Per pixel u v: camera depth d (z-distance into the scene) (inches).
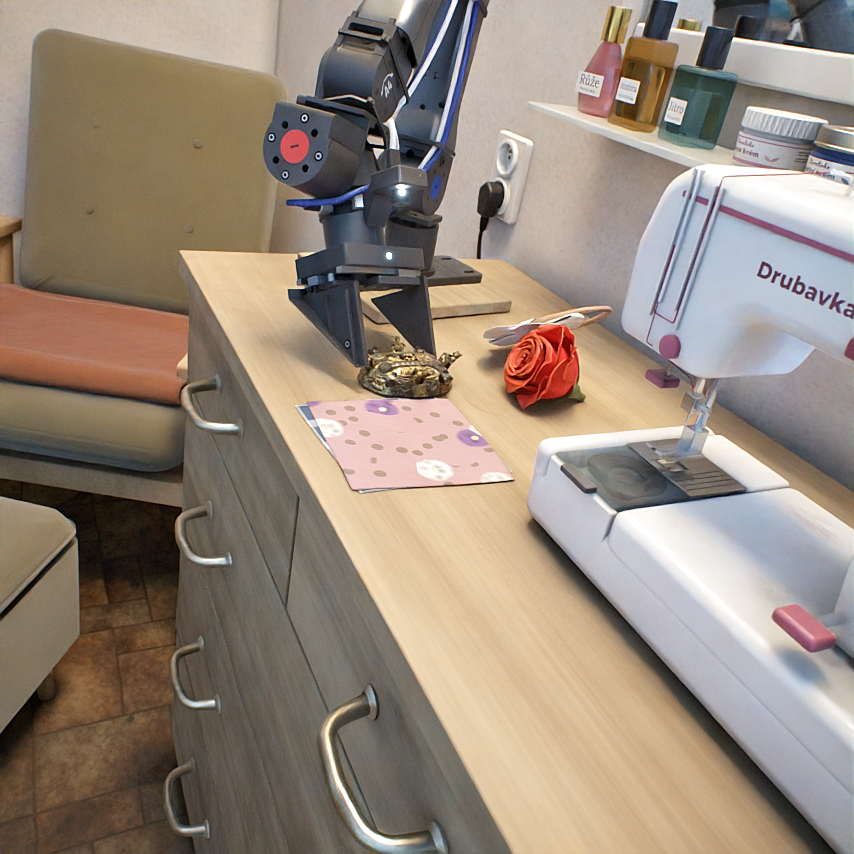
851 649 14.94
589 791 14.73
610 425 28.42
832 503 26.05
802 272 15.27
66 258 71.50
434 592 18.82
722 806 14.98
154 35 77.56
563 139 41.04
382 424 25.56
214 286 33.88
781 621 14.62
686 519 18.59
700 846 14.18
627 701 16.83
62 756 51.15
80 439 54.87
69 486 57.75
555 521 20.54
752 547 18.01
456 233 51.39
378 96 28.07
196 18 78.36
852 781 13.61
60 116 69.37
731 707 15.75
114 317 67.33
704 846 14.19
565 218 41.22
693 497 19.68
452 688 16.30
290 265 37.98
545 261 42.96
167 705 55.63
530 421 27.63
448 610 18.35
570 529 19.99
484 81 47.44
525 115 43.91
